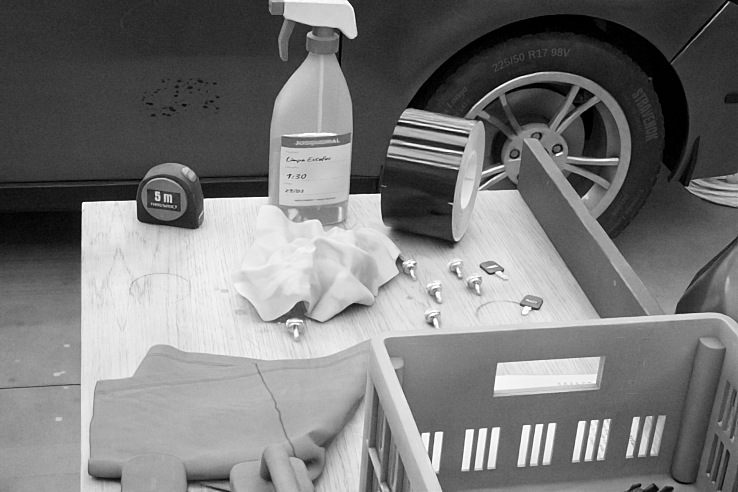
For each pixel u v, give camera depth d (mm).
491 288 1414
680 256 3437
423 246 1489
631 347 1048
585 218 1420
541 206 1545
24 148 2896
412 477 876
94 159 2942
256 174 3043
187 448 1121
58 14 2737
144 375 1219
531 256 1484
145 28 2787
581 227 1416
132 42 2797
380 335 998
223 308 1344
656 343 1052
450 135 1437
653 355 1057
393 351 1003
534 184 1567
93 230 1475
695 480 1110
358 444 1156
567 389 1059
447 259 1466
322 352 1283
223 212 1533
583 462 1097
